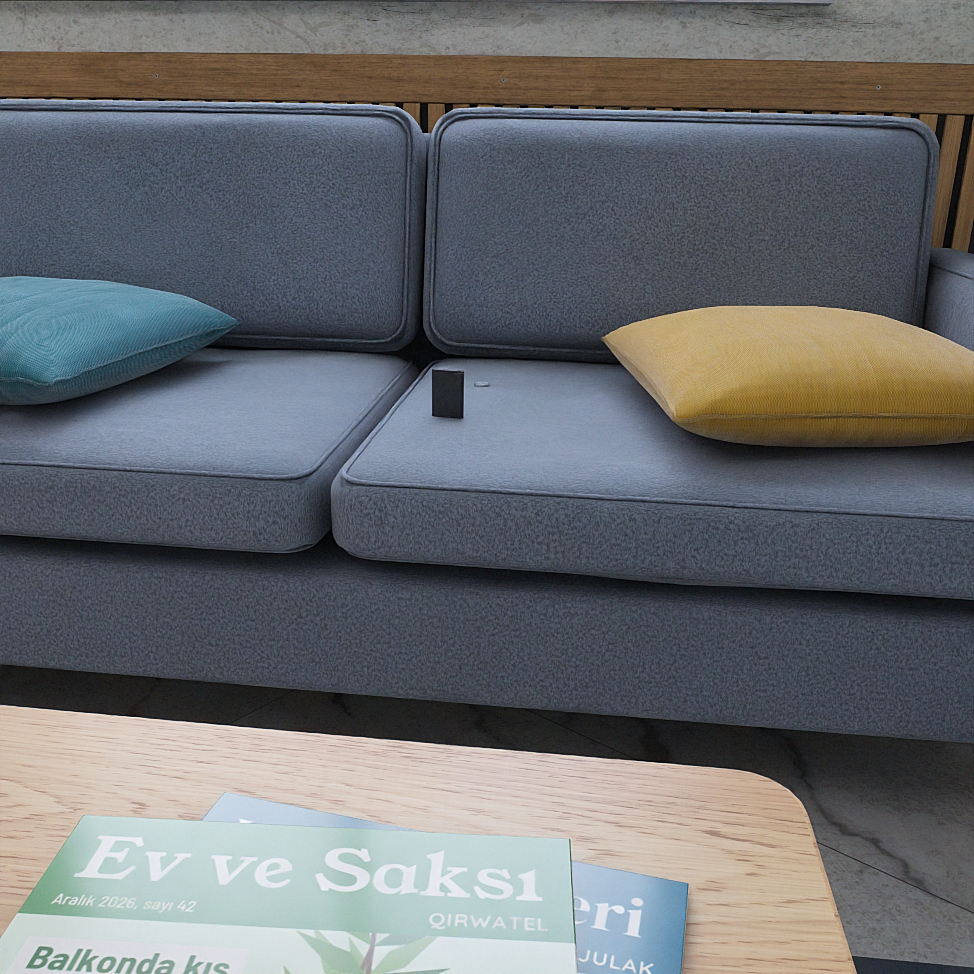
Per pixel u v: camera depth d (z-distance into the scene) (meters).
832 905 0.370
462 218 1.348
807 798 1.126
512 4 1.514
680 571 0.903
